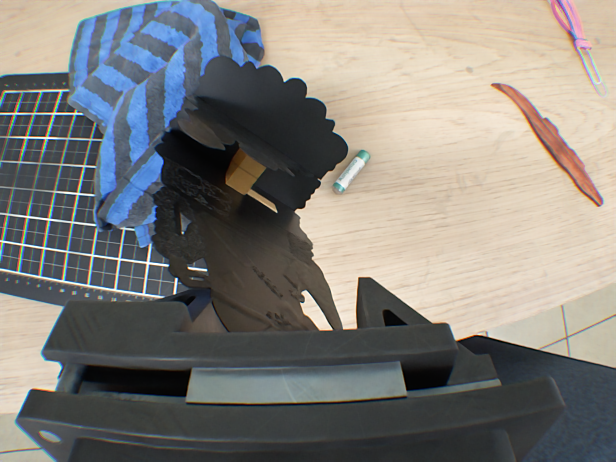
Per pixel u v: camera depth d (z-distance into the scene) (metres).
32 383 0.284
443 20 0.381
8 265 0.298
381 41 0.368
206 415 0.063
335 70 0.357
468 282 0.330
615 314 1.124
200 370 0.074
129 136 0.283
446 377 0.079
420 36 0.374
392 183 0.341
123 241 0.311
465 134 0.356
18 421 0.060
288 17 0.366
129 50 0.308
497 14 0.392
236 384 0.071
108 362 0.074
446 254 0.333
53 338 0.075
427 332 0.077
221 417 0.063
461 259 0.333
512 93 0.366
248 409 0.064
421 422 0.061
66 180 0.316
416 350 0.073
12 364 0.285
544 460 0.199
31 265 0.300
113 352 0.073
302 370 0.074
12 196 0.309
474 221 0.341
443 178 0.346
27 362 0.287
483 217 0.342
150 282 0.307
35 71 0.337
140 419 0.061
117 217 0.290
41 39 0.344
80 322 0.080
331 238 0.328
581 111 0.377
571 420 0.228
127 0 0.359
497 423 0.060
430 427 0.060
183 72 0.273
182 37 0.297
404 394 0.068
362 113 0.351
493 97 0.367
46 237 0.306
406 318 0.115
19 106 0.326
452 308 0.325
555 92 0.378
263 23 0.362
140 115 0.276
